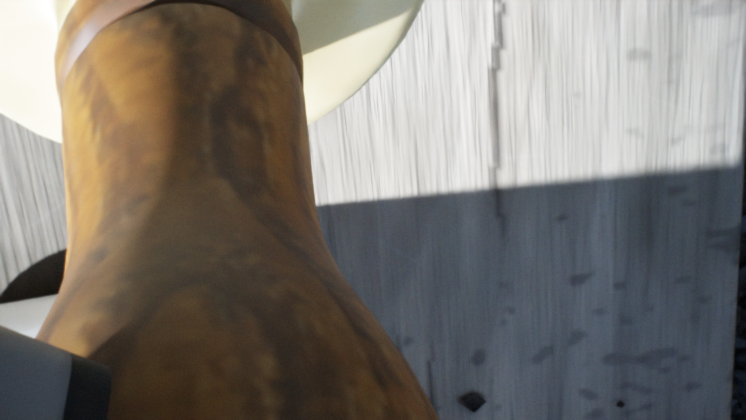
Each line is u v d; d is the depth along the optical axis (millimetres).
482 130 223
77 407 66
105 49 116
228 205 99
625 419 255
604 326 244
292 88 118
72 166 112
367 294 236
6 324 212
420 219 229
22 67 144
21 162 217
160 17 117
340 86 151
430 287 236
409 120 220
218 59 113
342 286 95
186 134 106
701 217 235
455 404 249
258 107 111
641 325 245
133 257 94
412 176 225
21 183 219
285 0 130
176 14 117
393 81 217
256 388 81
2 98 148
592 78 220
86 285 94
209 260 92
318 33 144
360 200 227
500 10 213
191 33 115
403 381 88
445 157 224
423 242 232
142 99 110
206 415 79
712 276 241
